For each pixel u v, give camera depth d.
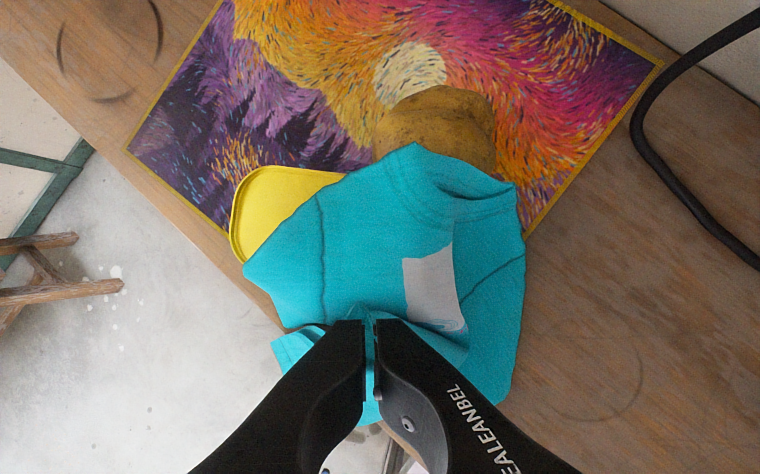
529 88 0.242
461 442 0.073
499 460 0.069
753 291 0.218
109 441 1.322
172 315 1.292
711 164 0.224
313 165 0.267
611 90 0.233
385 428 0.254
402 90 0.257
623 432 0.228
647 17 0.226
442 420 0.078
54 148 1.253
